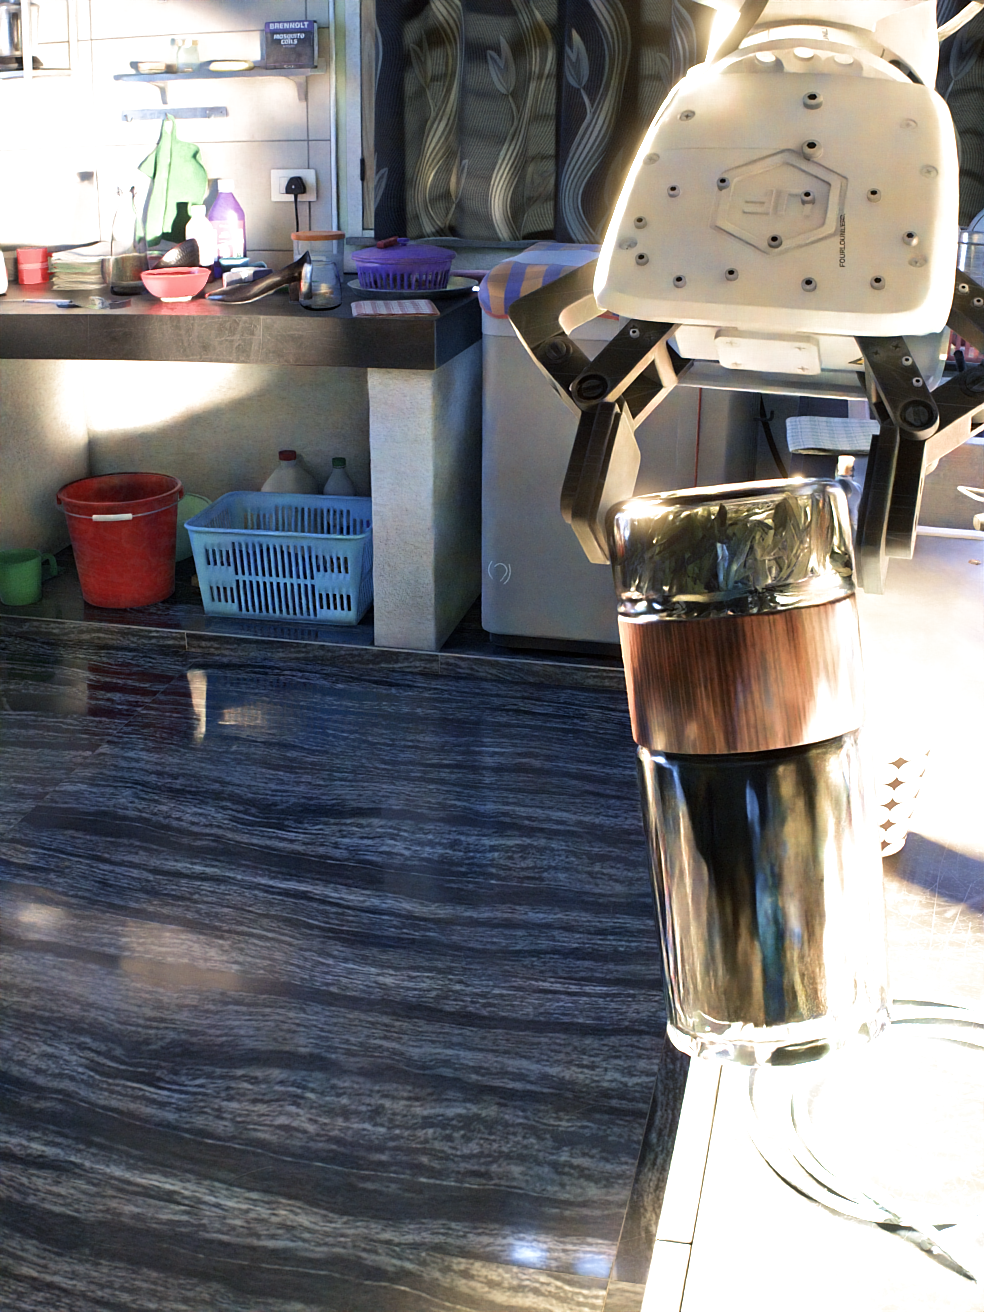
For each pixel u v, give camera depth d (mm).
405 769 2791
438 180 3485
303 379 3830
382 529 3163
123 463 4044
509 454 3024
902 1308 547
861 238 395
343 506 3572
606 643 3159
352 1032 2007
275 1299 1524
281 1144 1778
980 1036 713
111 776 2748
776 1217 602
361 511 3567
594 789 2715
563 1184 1714
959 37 3079
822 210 402
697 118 428
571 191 3366
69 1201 1660
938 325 388
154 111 3615
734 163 416
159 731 2943
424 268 3213
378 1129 1810
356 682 3189
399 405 3045
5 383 3561
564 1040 1993
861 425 2018
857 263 392
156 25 3524
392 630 3253
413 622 3234
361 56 3468
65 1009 2038
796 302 392
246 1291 1534
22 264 3609
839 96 417
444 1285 1551
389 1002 2076
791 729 373
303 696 3116
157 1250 1589
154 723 2979
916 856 901
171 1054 1948
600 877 2413
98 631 3392
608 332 2877
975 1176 621
